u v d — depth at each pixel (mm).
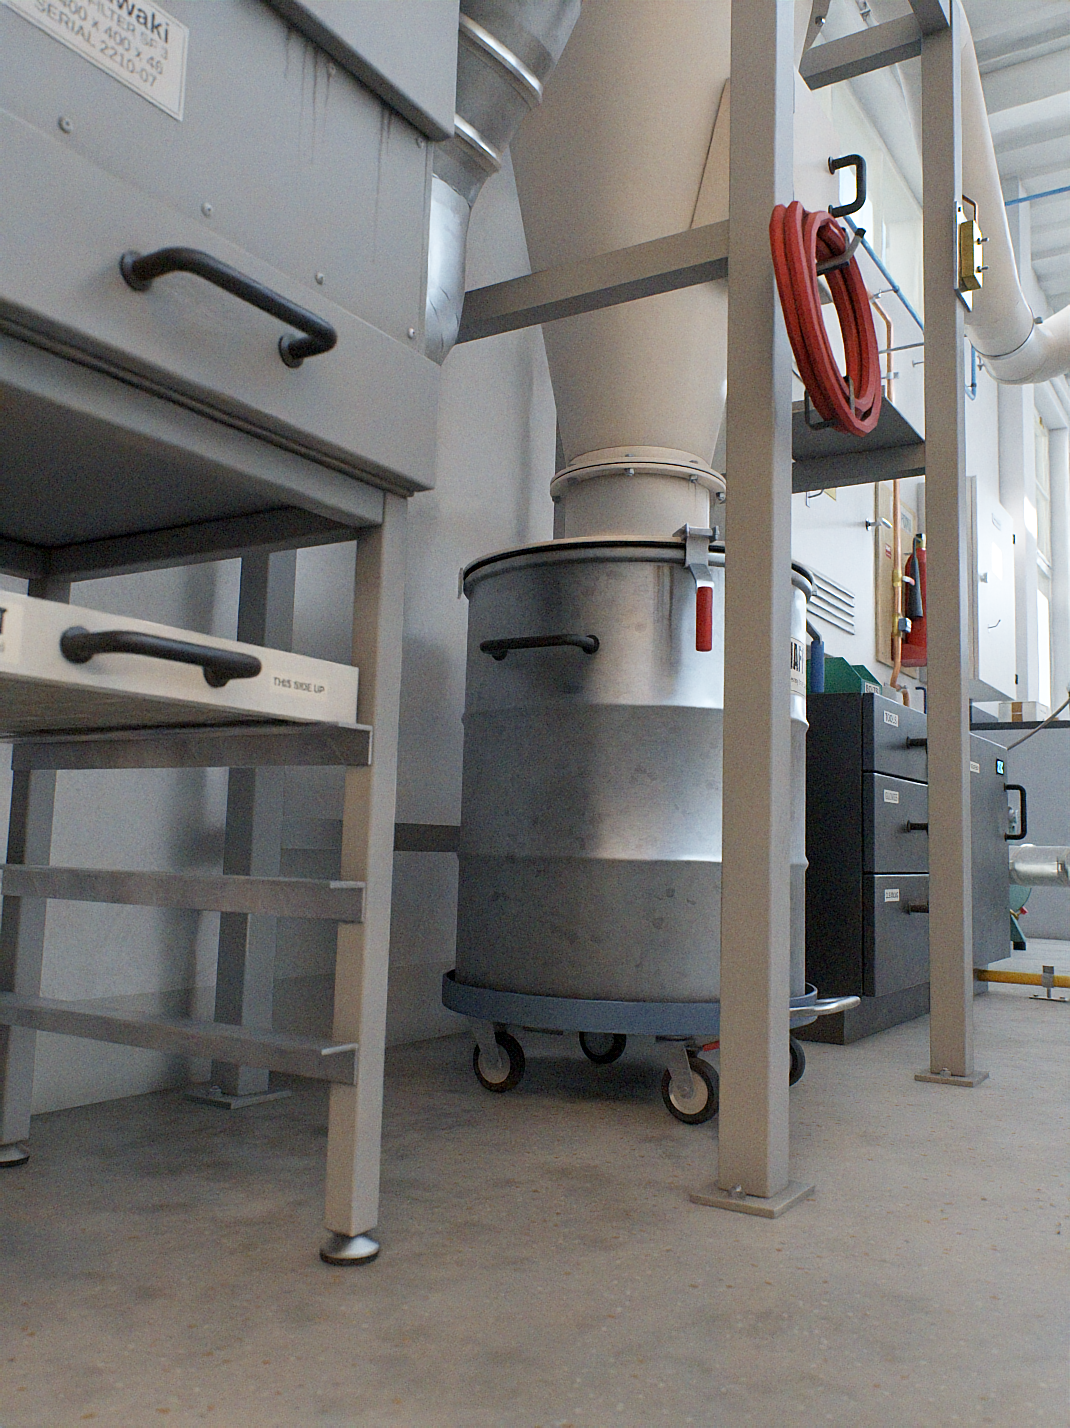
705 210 1540
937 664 1755
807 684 2158
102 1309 783
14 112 666
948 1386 706
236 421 805
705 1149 1253
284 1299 810
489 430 2133
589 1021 1346
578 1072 1665
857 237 1131
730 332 1168
